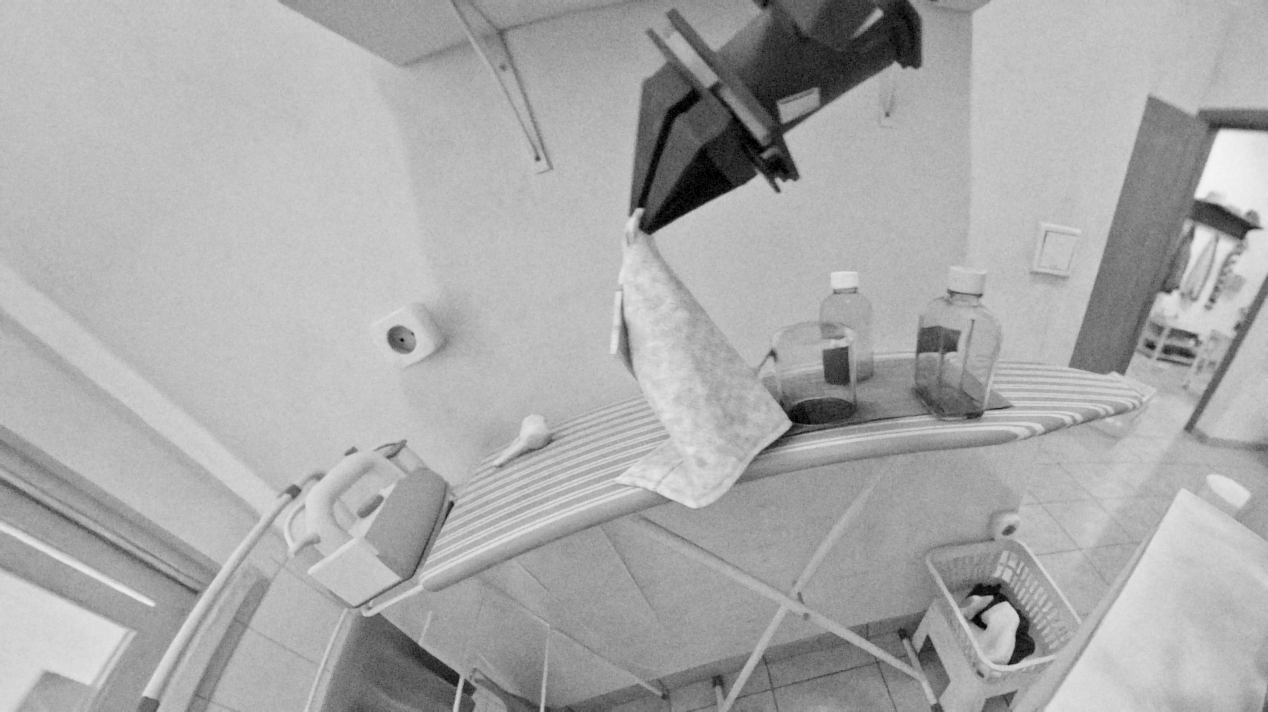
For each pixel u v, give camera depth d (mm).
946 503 856
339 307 169
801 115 96
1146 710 214
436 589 311
